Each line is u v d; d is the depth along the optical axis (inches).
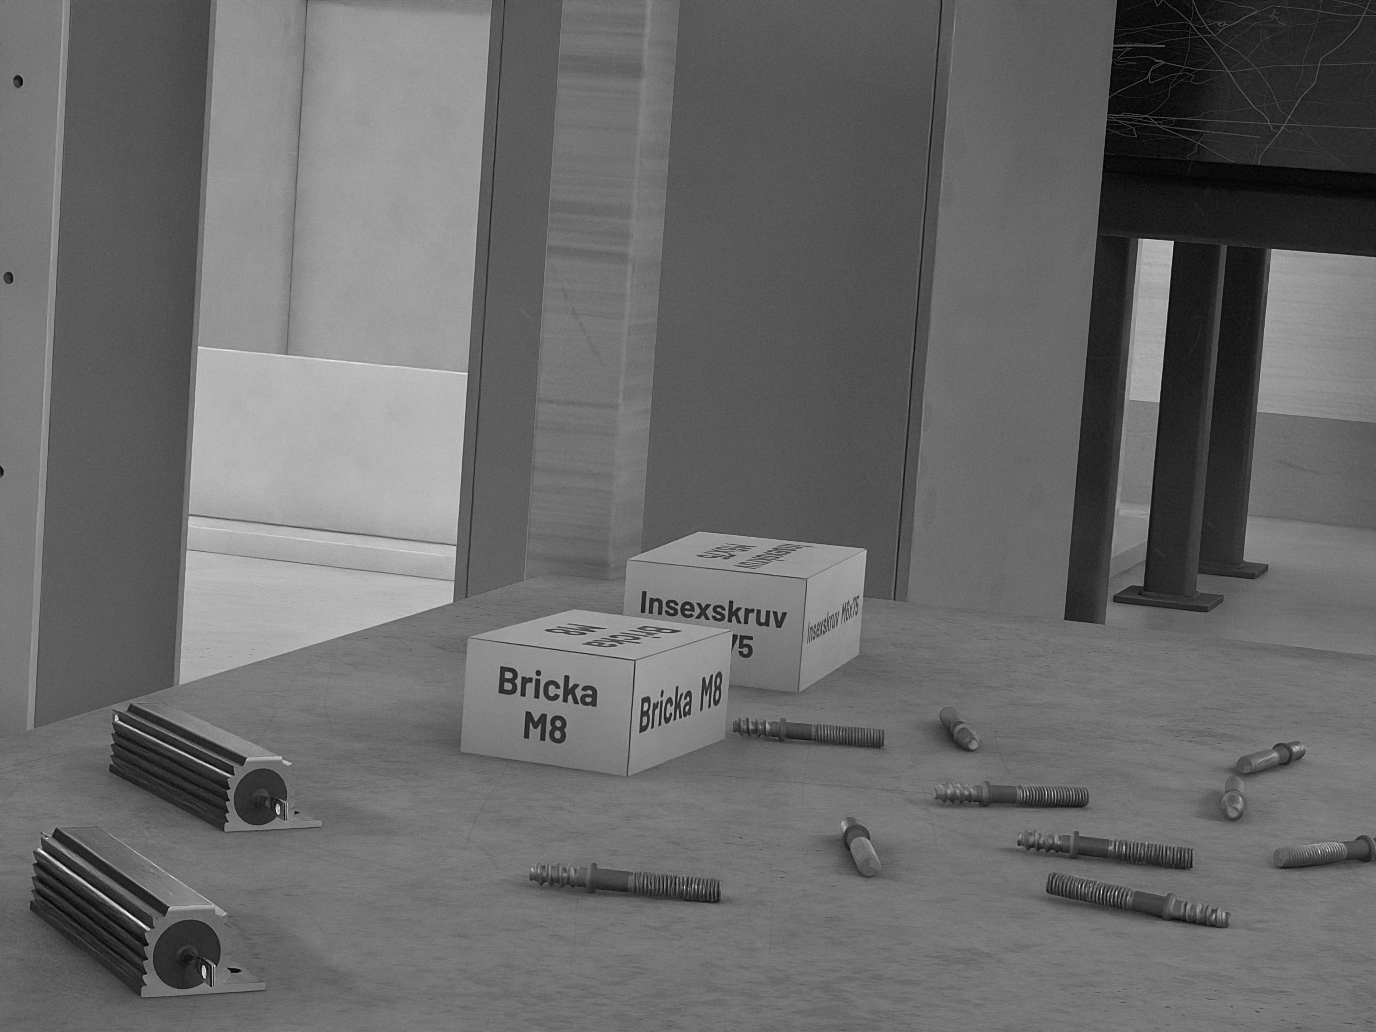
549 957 31.56
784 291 68.90
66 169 74.32
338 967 30.65
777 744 43.20
